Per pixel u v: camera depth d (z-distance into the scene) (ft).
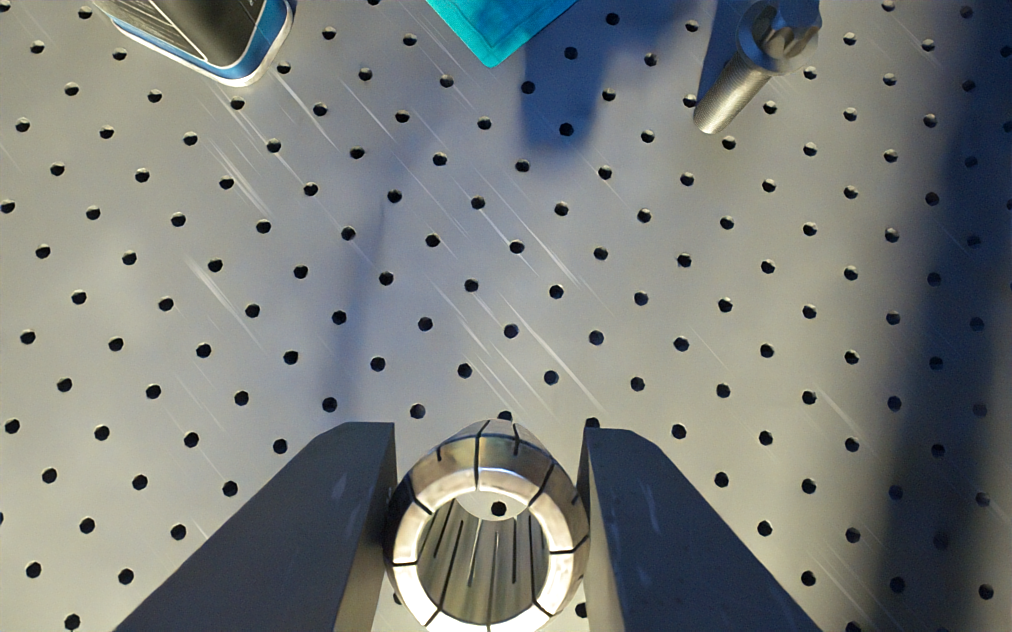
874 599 0.691
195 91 0.754
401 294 0.726
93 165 0.739
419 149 0.750
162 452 0.696
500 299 0.728
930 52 0.783
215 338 0.714
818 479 0.708
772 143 0.761
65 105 0.748
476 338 0.721
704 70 0.772
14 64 0.753
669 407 0.715
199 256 0.727
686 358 0.723
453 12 0.772
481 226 0.739
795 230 0.747
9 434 0.694
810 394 0.734
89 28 0.762
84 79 0.753
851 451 0.718
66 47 0.758
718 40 0.778
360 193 0.741
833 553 0.697
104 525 0.684
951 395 0.724
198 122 0.749
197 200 0.736
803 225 0.748
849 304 0.736
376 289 0.726
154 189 0.736
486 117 0.760
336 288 0.725
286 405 0.706
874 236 0.748
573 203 0.745
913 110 0.771
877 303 0.737
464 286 0.729
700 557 0.284
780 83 0.772
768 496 0.704
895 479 0.710
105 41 0.760
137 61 0.757
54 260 0.722
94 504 0.686
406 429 0.705
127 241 0.727
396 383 0.712
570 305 0.728
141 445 0.696
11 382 0.702
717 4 0.785
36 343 0.709
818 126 0.766
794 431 0.714
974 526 0.704
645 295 0.741
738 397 0.718
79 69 0.754
